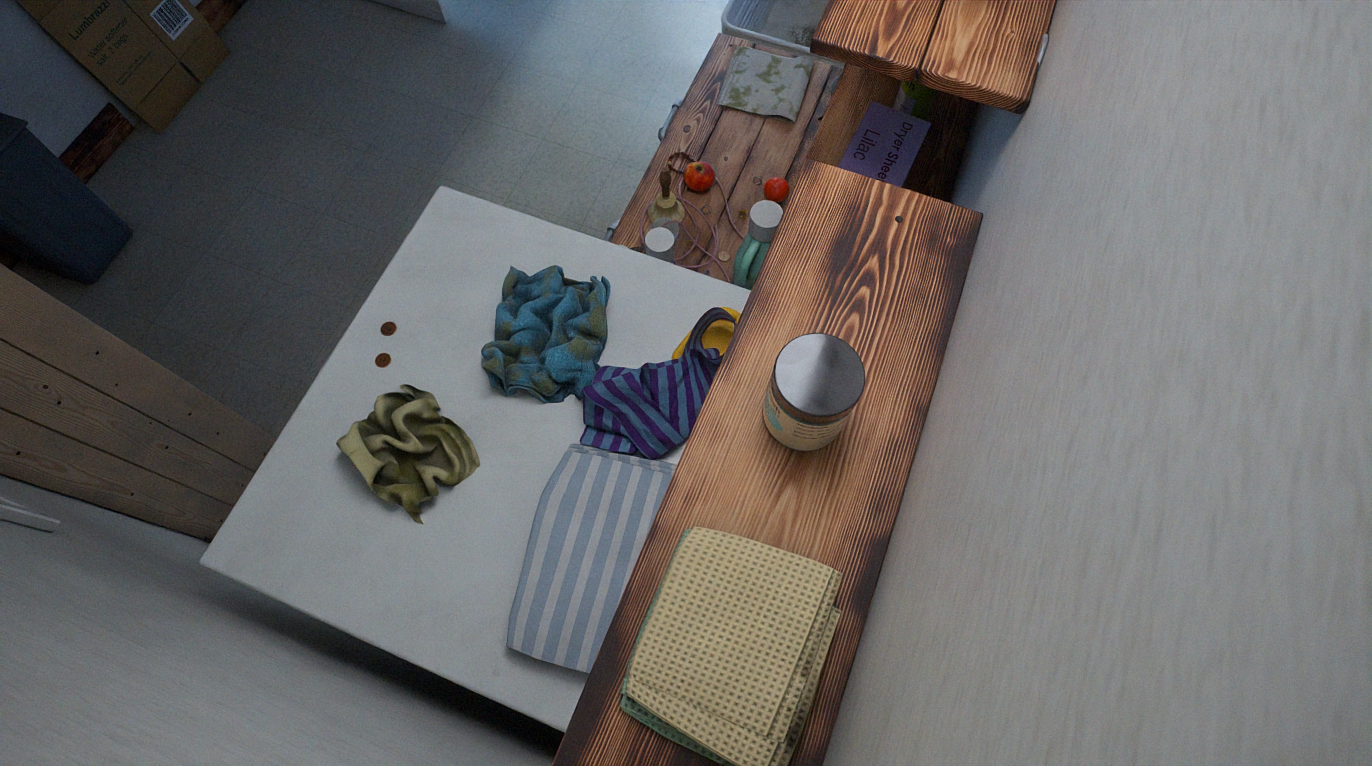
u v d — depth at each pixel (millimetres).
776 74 1876
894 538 657
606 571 993
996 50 795
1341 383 182
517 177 2864
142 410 1819
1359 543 159
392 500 1047
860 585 655
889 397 725
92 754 397
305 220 2793
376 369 1154
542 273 1179
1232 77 307
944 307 764
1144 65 432
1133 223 360
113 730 443
